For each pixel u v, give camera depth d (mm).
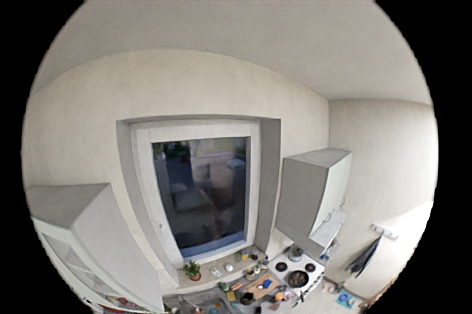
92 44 129
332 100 1059
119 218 353
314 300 567
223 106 556
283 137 773
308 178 622
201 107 511
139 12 132
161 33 275
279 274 826
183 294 589
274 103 698
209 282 671
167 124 629
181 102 469
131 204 422
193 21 254
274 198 857
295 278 710
